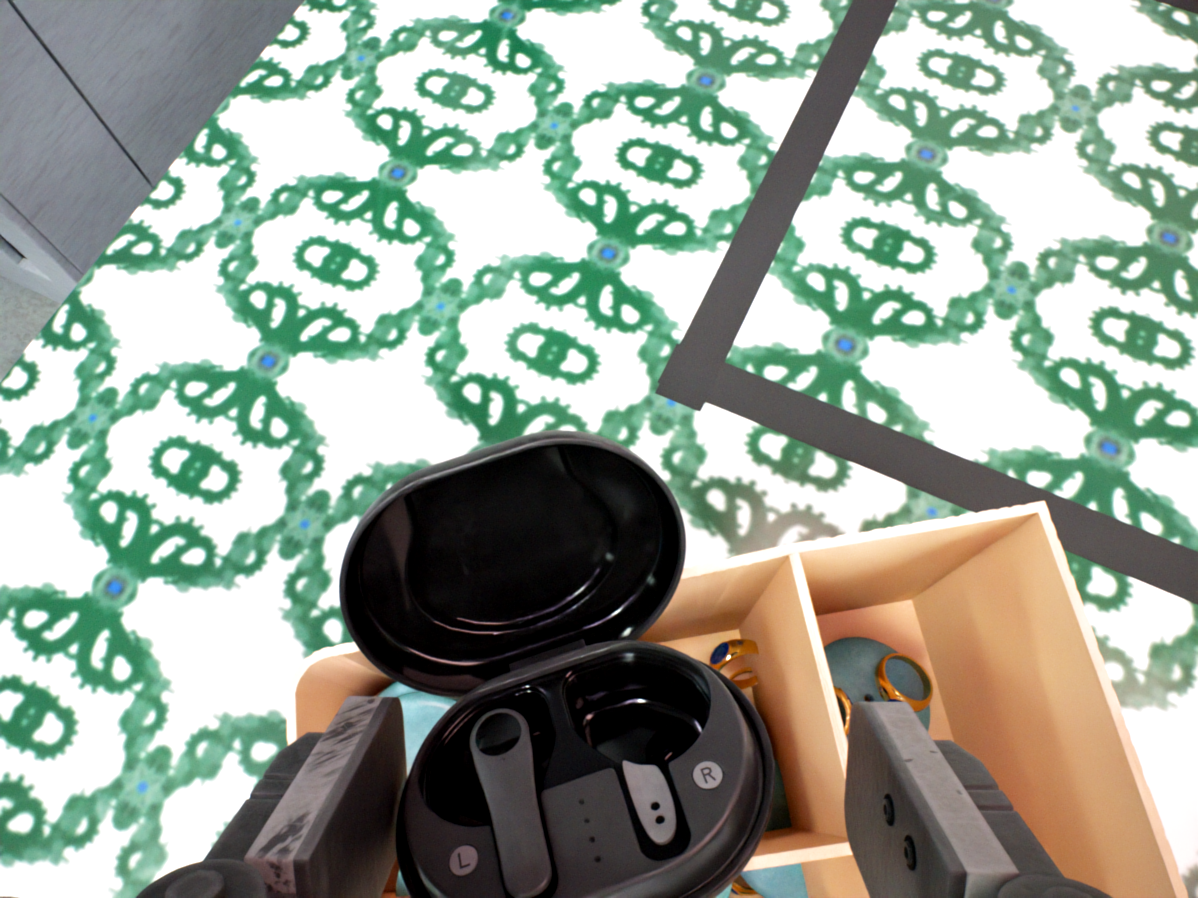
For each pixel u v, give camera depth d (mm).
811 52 465
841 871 239
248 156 458
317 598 367
